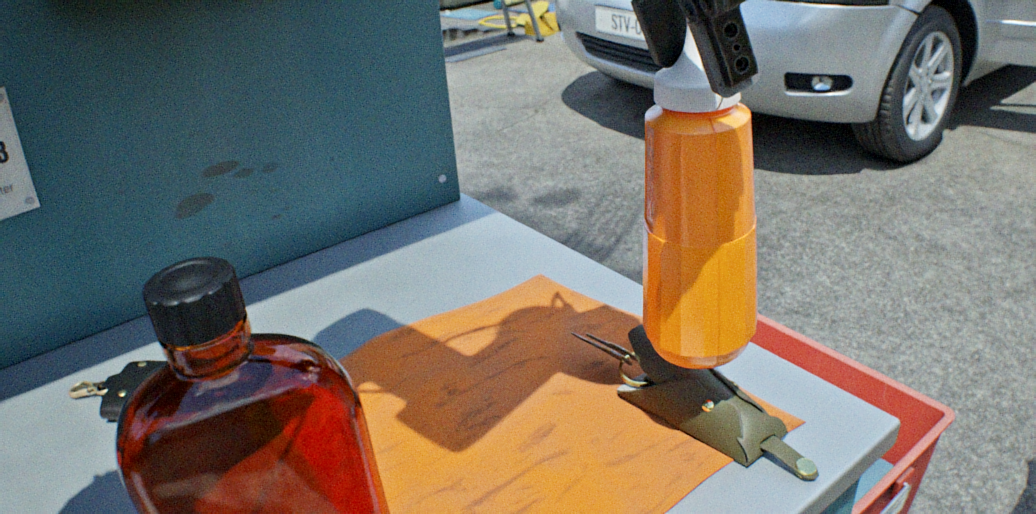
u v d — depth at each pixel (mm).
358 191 734
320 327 611
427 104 748
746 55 314
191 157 626
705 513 411
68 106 550
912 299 2213
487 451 471
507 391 523
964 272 2318
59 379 563
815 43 2695
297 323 619
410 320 612
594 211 2920
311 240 721
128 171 597
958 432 1687
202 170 636
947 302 2179
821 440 452
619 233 2746
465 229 749
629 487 433
